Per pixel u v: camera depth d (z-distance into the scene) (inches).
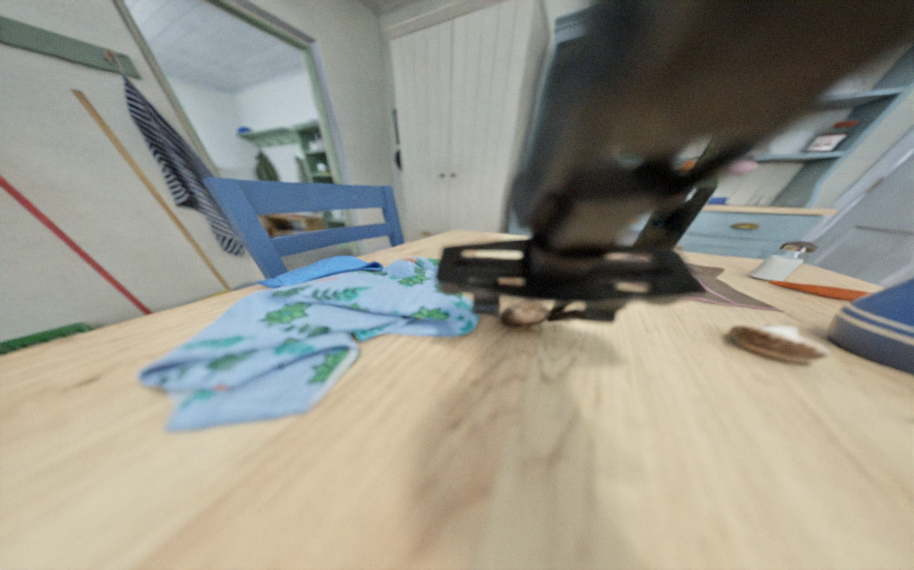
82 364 6.55
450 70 52.07
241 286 47.95
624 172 3.19
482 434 4.89
